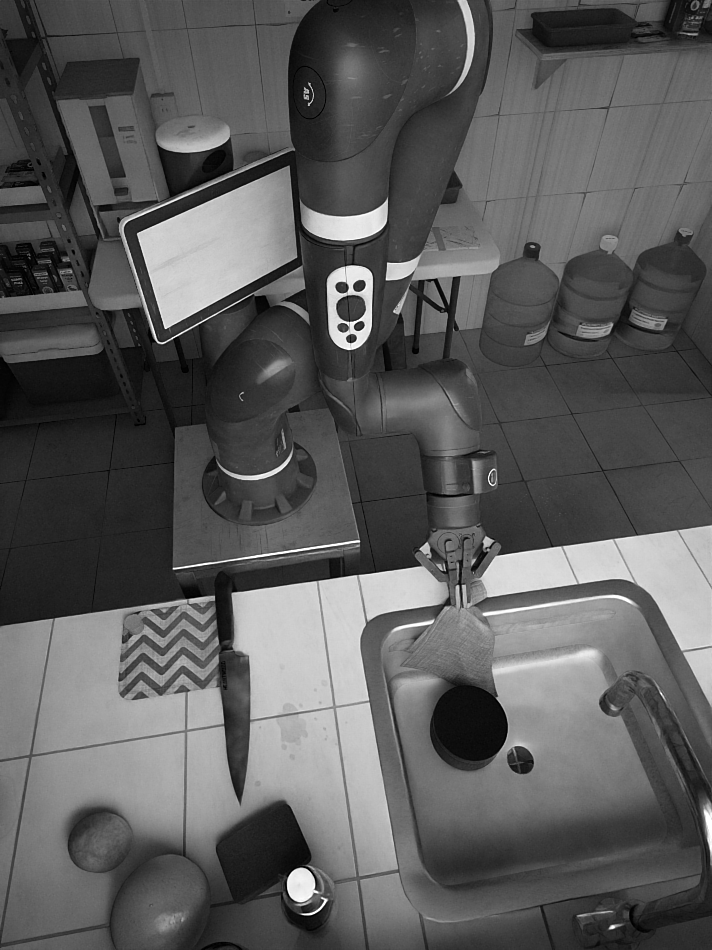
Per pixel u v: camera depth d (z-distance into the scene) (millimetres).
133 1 1755
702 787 495
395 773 791
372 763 800
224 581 941
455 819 908
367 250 618
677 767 510
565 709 1009
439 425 825
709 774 817
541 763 958
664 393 2551
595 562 990
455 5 543
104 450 2376
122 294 1756
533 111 2152
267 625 926
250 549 1052
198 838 748
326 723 833
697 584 963
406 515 2165
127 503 2211
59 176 1907
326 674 877
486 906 700
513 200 2391
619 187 2418
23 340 2176
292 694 859
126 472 2304
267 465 1027
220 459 1027
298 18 1845
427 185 721
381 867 727
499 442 2384
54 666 888
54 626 928
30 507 2204
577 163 2318
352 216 588
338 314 664
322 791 780
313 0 1815
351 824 757
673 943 679
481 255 1869
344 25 483
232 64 1908
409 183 719
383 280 671
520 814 912
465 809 916
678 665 878
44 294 2041
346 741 818
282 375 823
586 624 1014
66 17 1759
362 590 962
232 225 760
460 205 2067
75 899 710
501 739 907
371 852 737
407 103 542
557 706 1012
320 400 2543
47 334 2194
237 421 888
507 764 960
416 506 2190
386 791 777
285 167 772
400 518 2157
